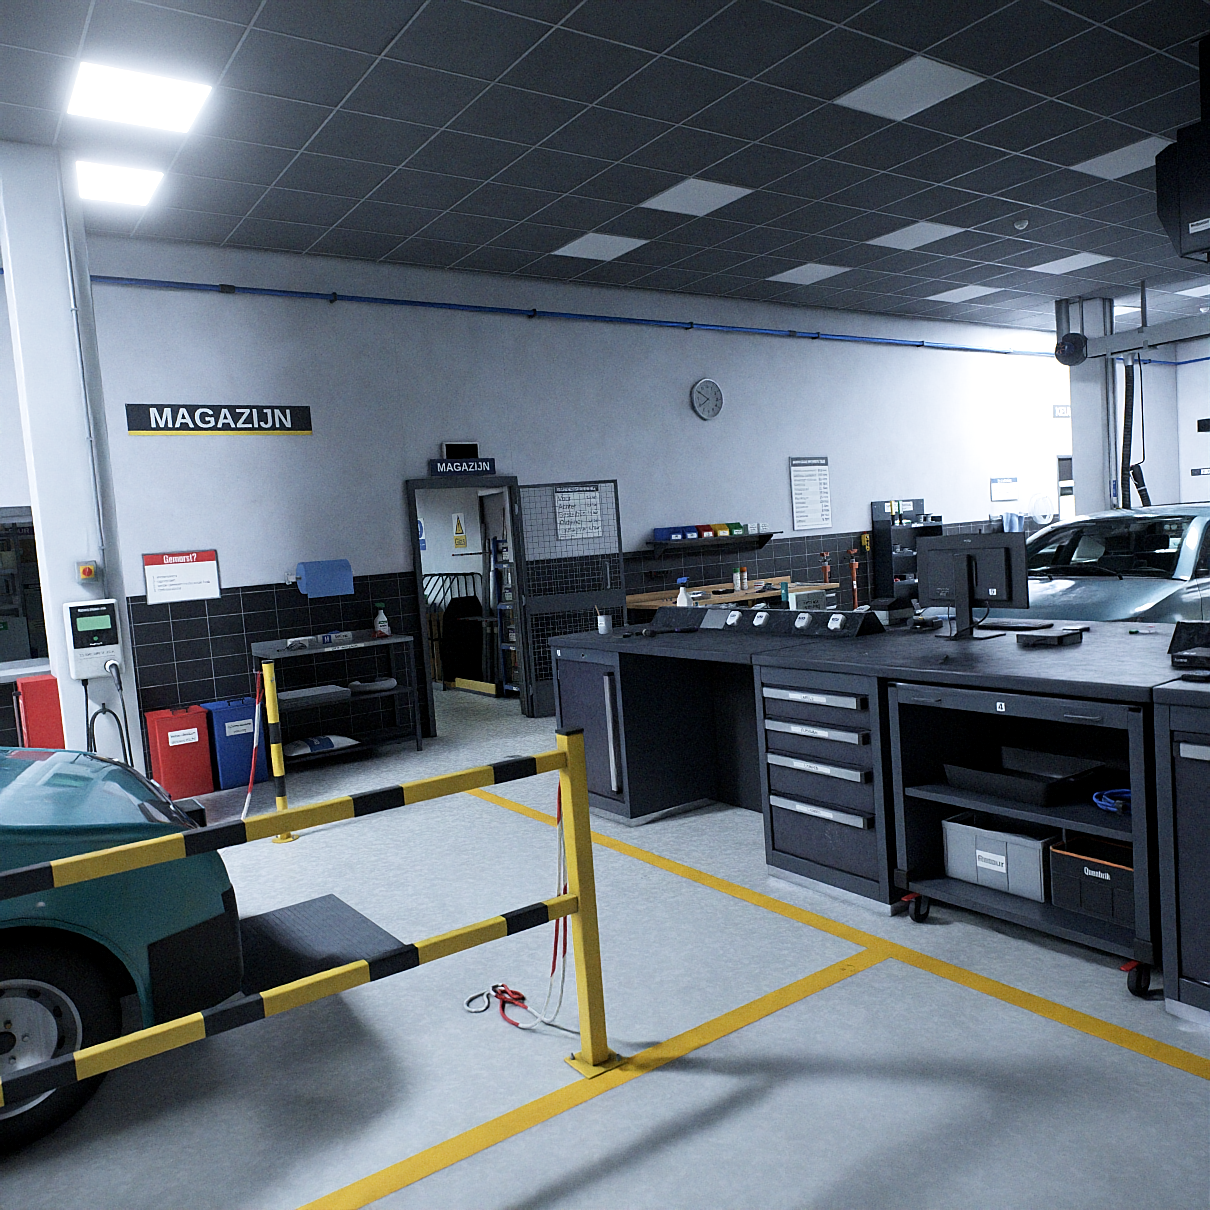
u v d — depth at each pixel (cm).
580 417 891.2
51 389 524.9
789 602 555.2
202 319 703.6
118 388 673.1
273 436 733.8
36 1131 268.1
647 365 933.9
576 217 704.9
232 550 718.2
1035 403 1307.0
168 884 291.0
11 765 340.0
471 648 1087.2
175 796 656.2
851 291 1001.8
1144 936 297.7
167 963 289.9
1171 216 516.9
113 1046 214.0
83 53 432.7
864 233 799.3
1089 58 512.5
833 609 987.1
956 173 672.9
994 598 414.9
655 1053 292.1
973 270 952.0
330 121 519.0
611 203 680.8
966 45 487.7
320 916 422.6
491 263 804.4
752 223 750.2
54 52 430.0
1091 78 537.0
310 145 547.3
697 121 554.4
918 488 1169.5
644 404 932.7
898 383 1145.2
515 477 847.5
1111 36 489.8
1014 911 335.2
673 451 953.9
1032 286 1042.0
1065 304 1120.7
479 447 832.8
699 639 495.0
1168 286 1094.0
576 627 891.6
